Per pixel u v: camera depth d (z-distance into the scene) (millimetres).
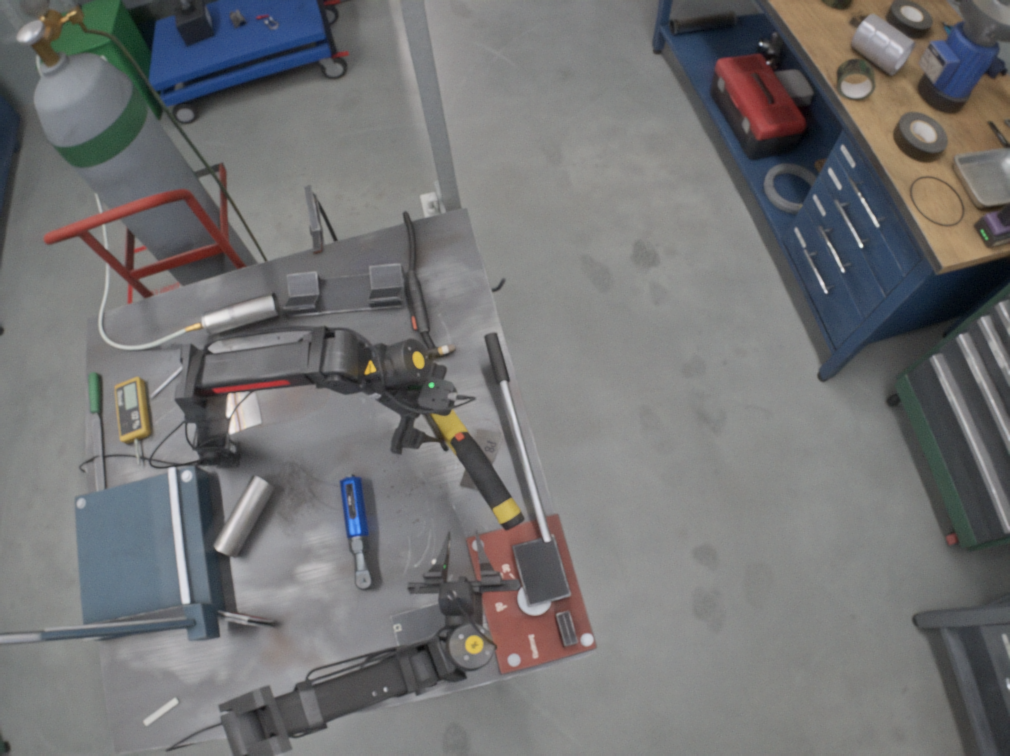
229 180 2600
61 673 1859
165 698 1085
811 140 2382
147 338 1373
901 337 2254
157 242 1466
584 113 2672
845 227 1791
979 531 1727
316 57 2628
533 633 1120
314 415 1295
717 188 2512
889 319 1730
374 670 817
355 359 868
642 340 2270
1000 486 1598
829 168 1779
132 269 1519
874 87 1519
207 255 1523
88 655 1885
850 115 1565
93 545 1138
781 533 2007
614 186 2521
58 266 2477
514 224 2462
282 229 2490
